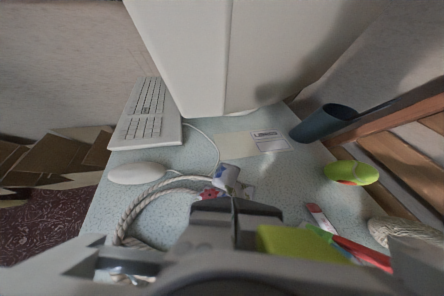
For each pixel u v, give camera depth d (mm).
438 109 174
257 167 223
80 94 431
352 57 294
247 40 121
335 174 186
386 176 277
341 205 191
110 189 183
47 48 297
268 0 97
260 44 129
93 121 579
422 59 205
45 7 237
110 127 645
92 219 159
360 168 165
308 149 258
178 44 111
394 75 237
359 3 124
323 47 161
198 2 88
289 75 186
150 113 267
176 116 269
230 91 182
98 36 290
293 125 304
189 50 117
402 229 138
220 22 100
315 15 117
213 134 266
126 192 182
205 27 102
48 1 231
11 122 508
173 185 193
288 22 116
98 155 519
